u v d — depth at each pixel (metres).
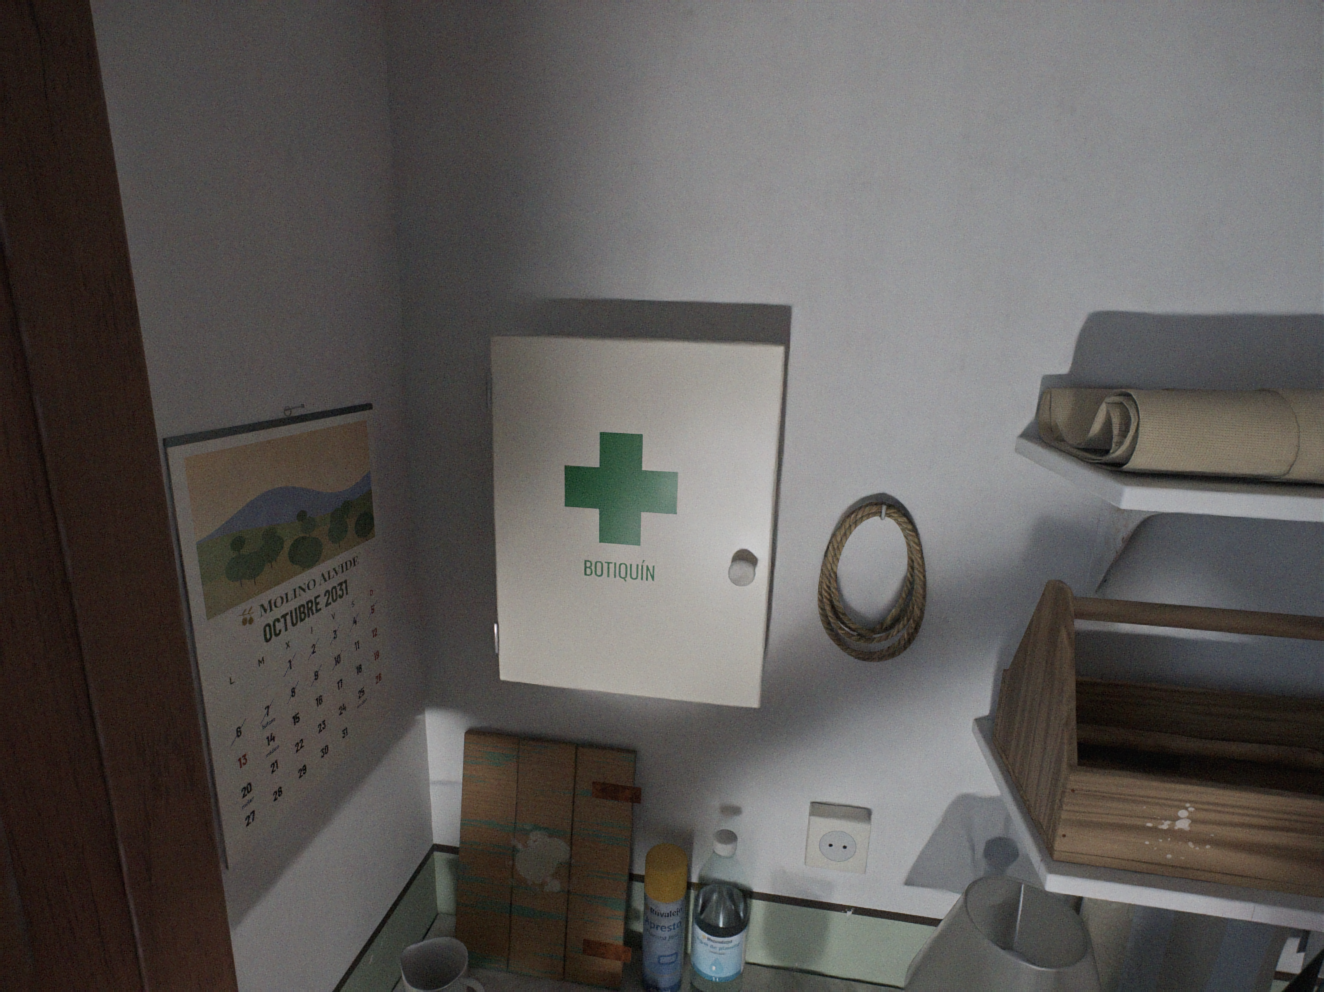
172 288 0.588
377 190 0.869
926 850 1.006
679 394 0.763
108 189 0.299
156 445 0.329
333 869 0.876
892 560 0.914
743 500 0.779
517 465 0.813
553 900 1.054
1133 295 0.795
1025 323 0.821
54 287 0.292
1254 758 0.799
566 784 1.042
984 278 0.816
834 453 0.893
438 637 1.055
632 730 1.038
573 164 0.861
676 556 0.808
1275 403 0.588
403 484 0.981
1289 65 0.722
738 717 1.004
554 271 0.897
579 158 0.858
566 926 1.055
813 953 1.080
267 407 0.708
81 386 0.304
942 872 1.011
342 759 0.868
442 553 1.020
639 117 0.835
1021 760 0.788
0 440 0.291
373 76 0.844
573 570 0.833
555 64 0.837
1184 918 0.901
